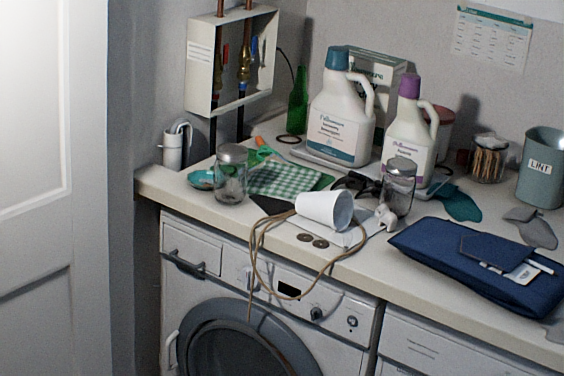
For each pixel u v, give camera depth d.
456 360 1.557
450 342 1.551
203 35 1.869
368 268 1.588
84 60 1.466
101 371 1.825
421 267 1.609
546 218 1.864
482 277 1.511
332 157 2.018
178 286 1.977
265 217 1.713
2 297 1.510
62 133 1.494
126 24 1.617
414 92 1.862
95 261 1.683
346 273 1.590
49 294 1.616
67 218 1.573
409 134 1.889
